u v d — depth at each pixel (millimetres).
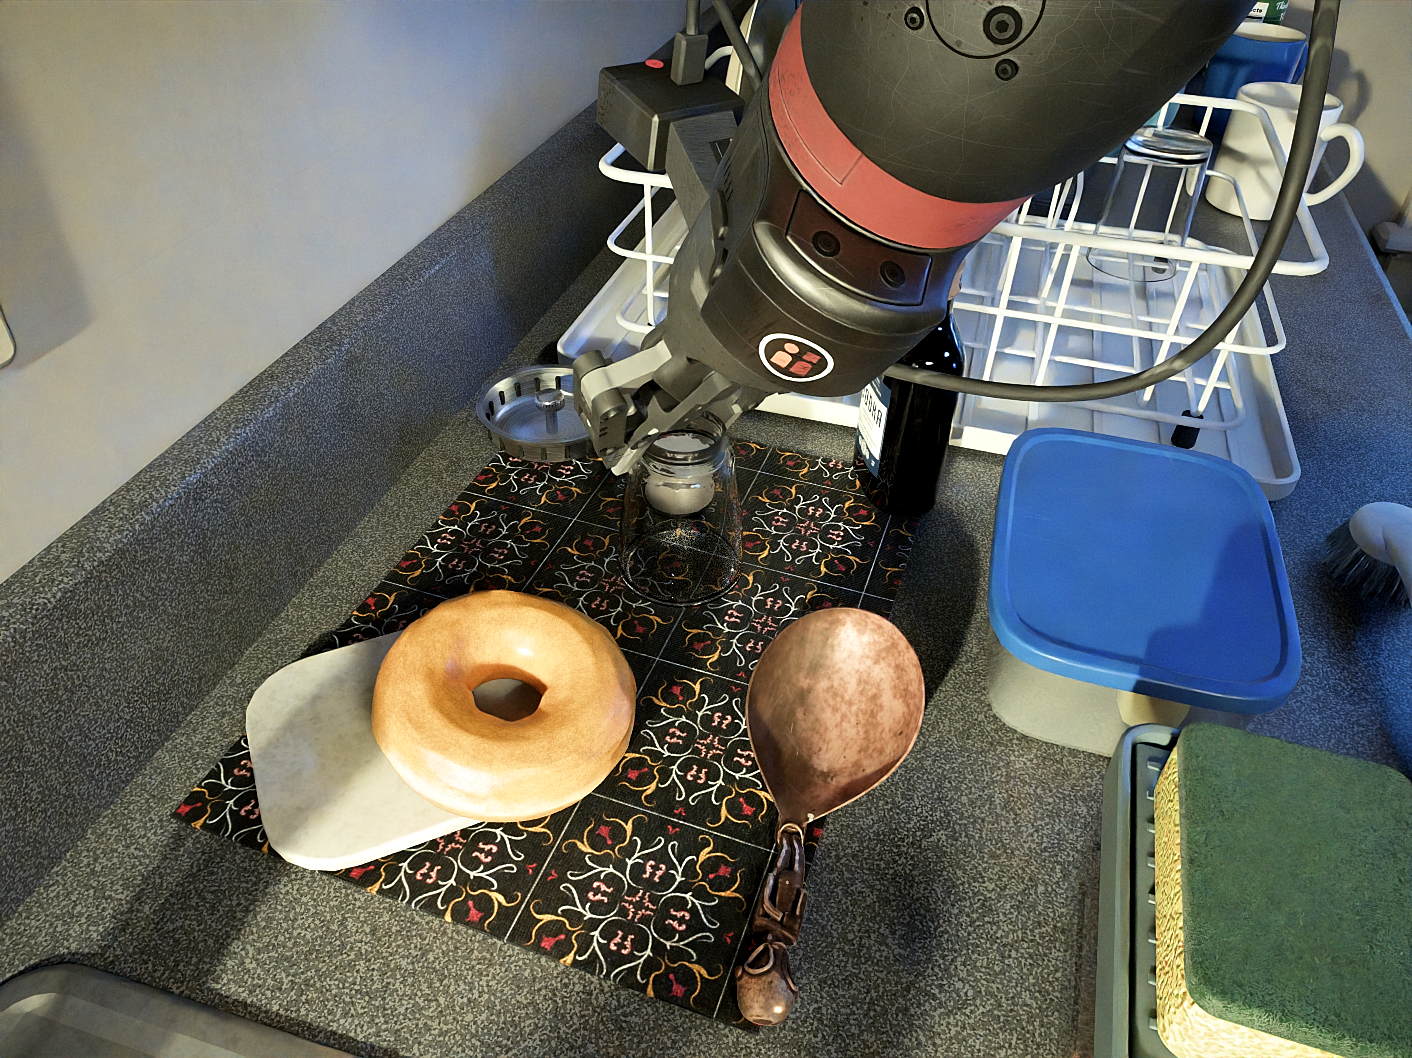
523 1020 354
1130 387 297
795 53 278
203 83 417
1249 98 881
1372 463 631
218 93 426
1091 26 220
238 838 404
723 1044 350
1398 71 1420
